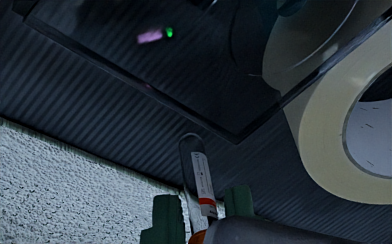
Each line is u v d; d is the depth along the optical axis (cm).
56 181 28.4
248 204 22.0
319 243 7.0
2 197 28.8
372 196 25.2
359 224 36.0
